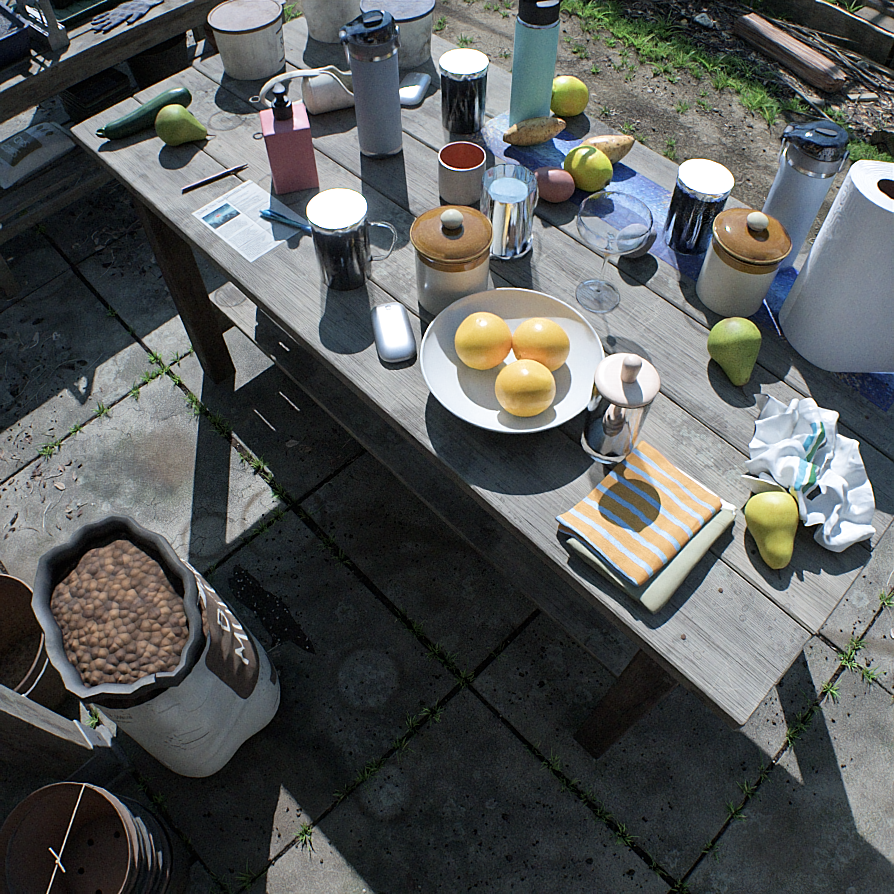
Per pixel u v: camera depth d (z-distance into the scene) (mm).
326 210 1054
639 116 2723
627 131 2665
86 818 1224
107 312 2162
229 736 1381
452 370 1035
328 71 1386
